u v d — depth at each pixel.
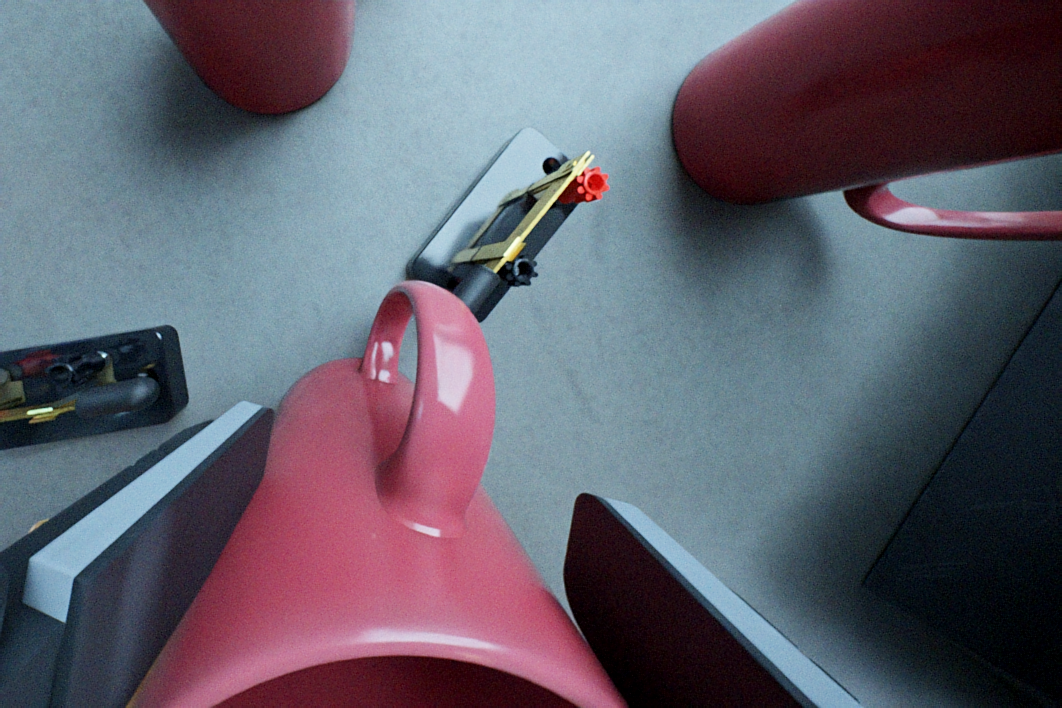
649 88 0.126
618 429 0.130
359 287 0.124
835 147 0.091
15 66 0.117
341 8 0.091
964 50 0.068
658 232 0.128
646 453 0.131
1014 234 0.094
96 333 0.121
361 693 0.072
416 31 0.122
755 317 0.131
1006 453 0.124
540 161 0.114
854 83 0.082
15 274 0.119
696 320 0.130
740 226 0.129
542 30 0.124
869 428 0.134
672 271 0.129
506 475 0.129
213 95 0.120
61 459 0.122
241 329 0.123
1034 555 0.111
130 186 0.120
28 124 0.118
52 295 0.120
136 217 0.120
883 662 0.137
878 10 0.077
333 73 0.113
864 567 0.136
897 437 0.135
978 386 0.135
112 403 0.087
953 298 0.134
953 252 0.133
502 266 0.100
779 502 0.133
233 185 0.121
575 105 0.125
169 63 0.119
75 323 0.121
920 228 0.107
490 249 0.104
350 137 0.122
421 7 0.122
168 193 0.120
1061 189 0.134
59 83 0.118
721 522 0.133
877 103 0.080
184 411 0.123
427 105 0.123
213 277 0.122
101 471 0.123
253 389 0.124
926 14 0.071
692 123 0.119
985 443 0.129
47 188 0.119
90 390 0.090
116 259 0.120
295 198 0.122
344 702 0.071
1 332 0.120
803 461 0.133
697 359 0.130
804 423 0.133
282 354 0.124
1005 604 0.110
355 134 0.122
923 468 0.135
